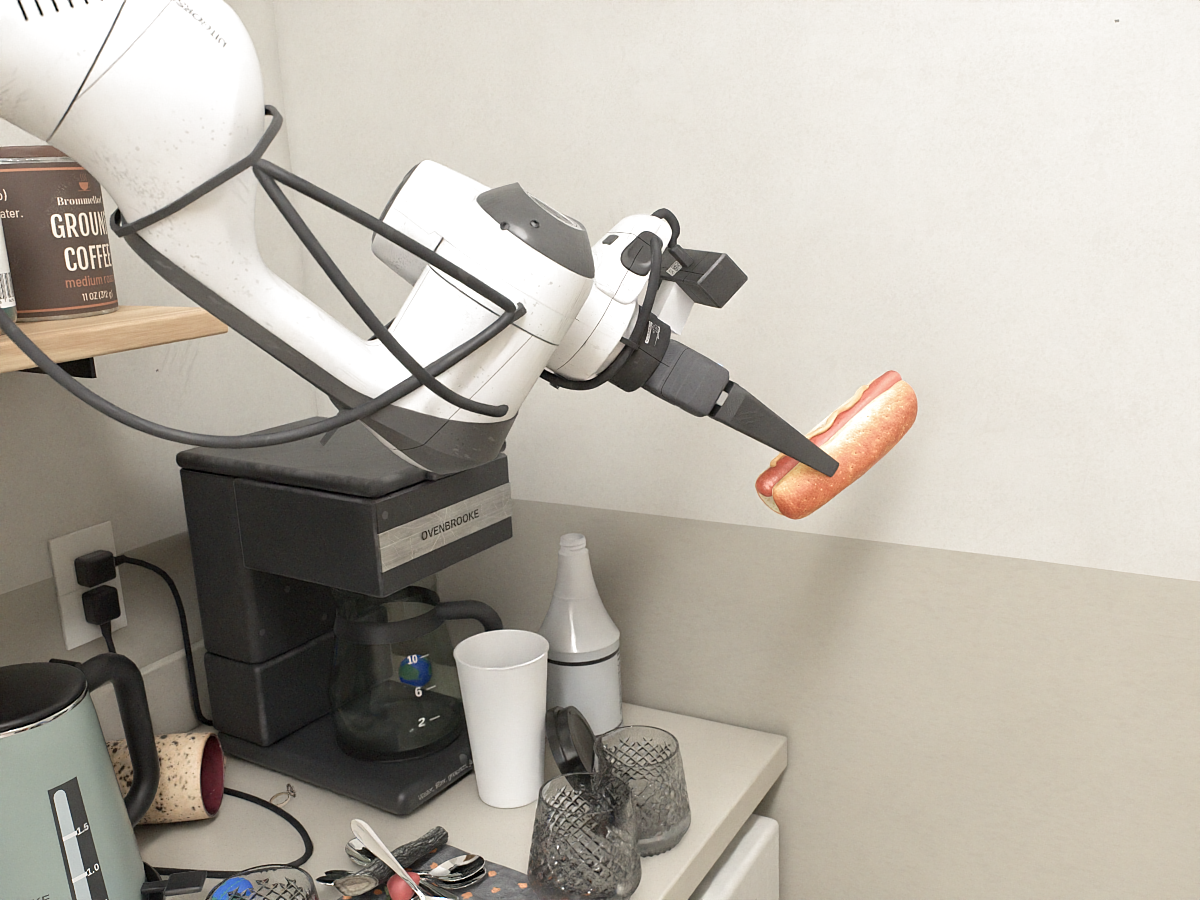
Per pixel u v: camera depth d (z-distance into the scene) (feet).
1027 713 3.448
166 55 1.724
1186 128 2.880
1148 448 3.104
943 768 3.626
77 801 2.730
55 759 2.686
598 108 3.664
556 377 2.630
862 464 2.853
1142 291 3.019
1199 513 3.080
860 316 3.407
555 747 3.380
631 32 3.547
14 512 3.463
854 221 3.348
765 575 3.773
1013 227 3.137
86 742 2.774
